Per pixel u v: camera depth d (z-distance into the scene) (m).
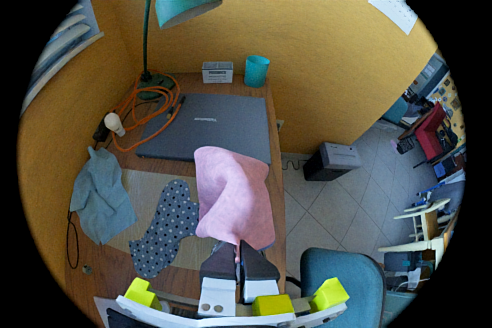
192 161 0.328
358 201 1.089
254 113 0.398
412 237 0.858
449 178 0.829
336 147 0.880
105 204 0.226
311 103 0.696
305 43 0.421
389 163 1.380
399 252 0.653
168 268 0.212
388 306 0.272
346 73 0.498
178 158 0.319
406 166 1.414
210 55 0.494
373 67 0.425
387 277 0.657
